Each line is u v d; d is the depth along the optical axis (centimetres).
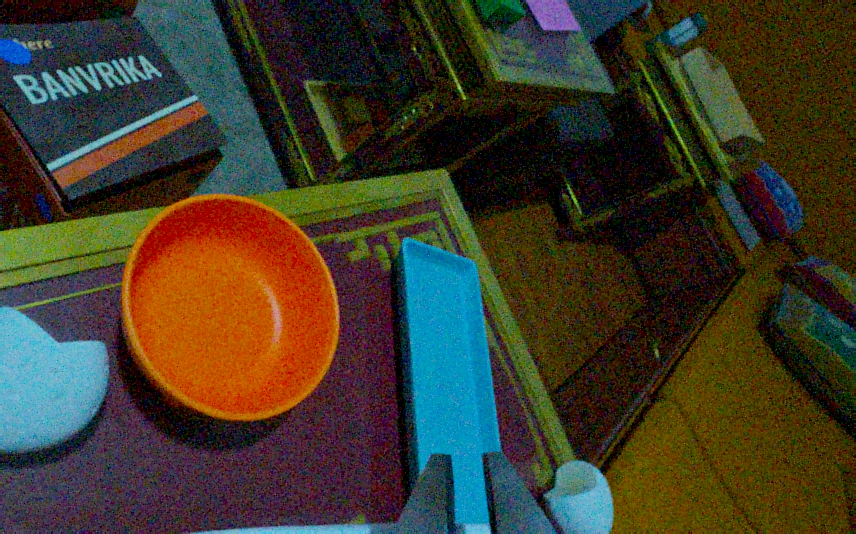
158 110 51.4
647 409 113.9
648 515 84.0
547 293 177.1
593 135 141.1
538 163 134.0
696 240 208.6
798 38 232.6
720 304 169.4
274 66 113.2
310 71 121.6
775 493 116.9
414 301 41.5
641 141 216.5
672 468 95.4
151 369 22.3
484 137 119.5
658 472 91.6
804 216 239.4
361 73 134.3
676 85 155.1
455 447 38.7
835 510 129.5
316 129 114.2
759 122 241.8
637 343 167.2
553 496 42.5
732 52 243.6
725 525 98.4
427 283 43.3
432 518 14.2
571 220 191.5
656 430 99.0
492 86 71.4
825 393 158.9
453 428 39.2
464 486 37.8
